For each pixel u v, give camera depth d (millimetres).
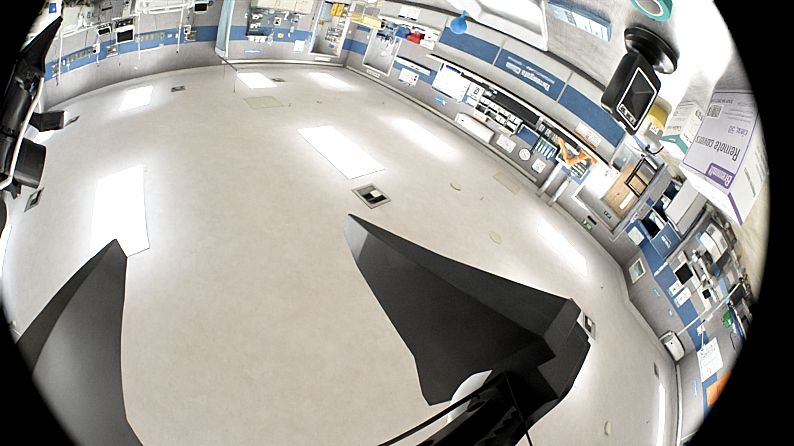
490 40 2046
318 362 1167
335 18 7911
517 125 4305
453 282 55
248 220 1760
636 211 3007
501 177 4387
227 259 1441
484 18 487
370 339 1386
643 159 3245
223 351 992
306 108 3837
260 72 4966
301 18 5087
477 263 2261
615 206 5540
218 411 719
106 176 1336
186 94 3076
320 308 1445
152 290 1011
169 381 694
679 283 1661
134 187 1444
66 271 604
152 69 3130
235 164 2196
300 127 3225
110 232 1055
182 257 1286
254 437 692
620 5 105
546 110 1937
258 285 1401
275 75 5020
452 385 58
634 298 2469
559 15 236
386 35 6864
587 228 3960
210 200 1748
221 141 2403
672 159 1833
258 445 664
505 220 3131
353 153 3090
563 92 1741
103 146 1536
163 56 3159
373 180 2771
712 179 59
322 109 4002
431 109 5851
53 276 479
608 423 869
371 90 6216
